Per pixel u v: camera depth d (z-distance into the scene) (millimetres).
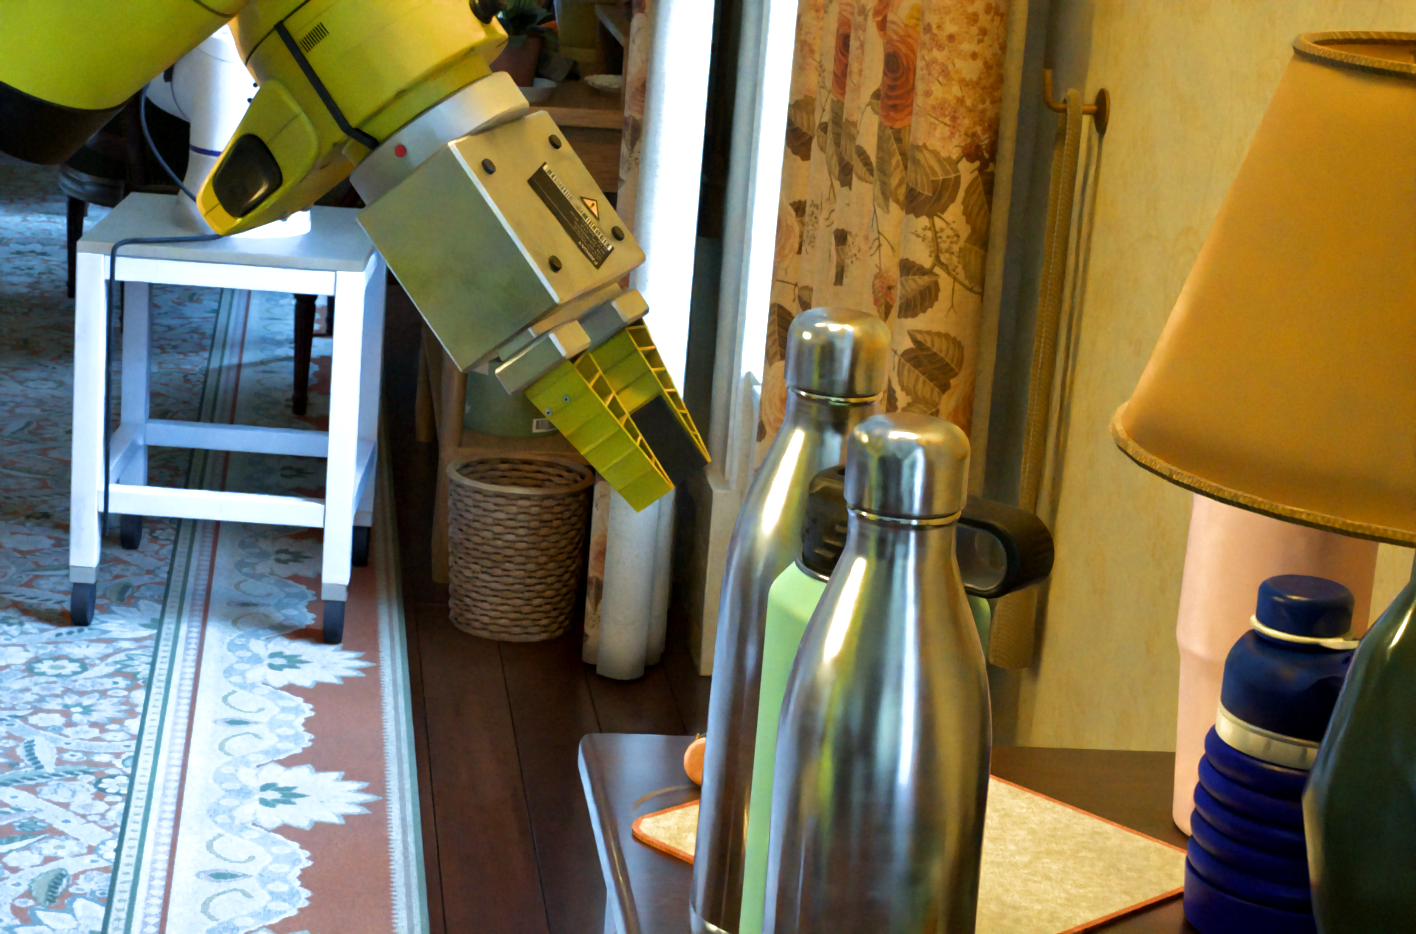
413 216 1044
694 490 4425
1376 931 1208
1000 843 1477
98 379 4067
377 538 4718
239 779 3624
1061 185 2313
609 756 1565
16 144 995
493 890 3357
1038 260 2506
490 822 3562
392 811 3558
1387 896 1200
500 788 3677
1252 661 1352
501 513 4199
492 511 4203
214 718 3832
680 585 4540
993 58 2305
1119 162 2269
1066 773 1594
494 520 4206
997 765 1598
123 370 4472
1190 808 1504
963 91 2297
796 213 2613
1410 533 1062
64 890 3251
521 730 3893
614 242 1097
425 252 1046
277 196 1076
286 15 1043
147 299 4445
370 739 3800
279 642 4161
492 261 1037
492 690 4044
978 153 2318
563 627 4303
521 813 3599
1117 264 2262
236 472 5051
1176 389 1150
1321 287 1096
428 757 3768
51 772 3599
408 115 1052
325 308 6470
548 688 4070
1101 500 2277
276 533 4702
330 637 4158
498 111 1057
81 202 6313
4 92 979
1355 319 1085
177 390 5608
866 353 1223
